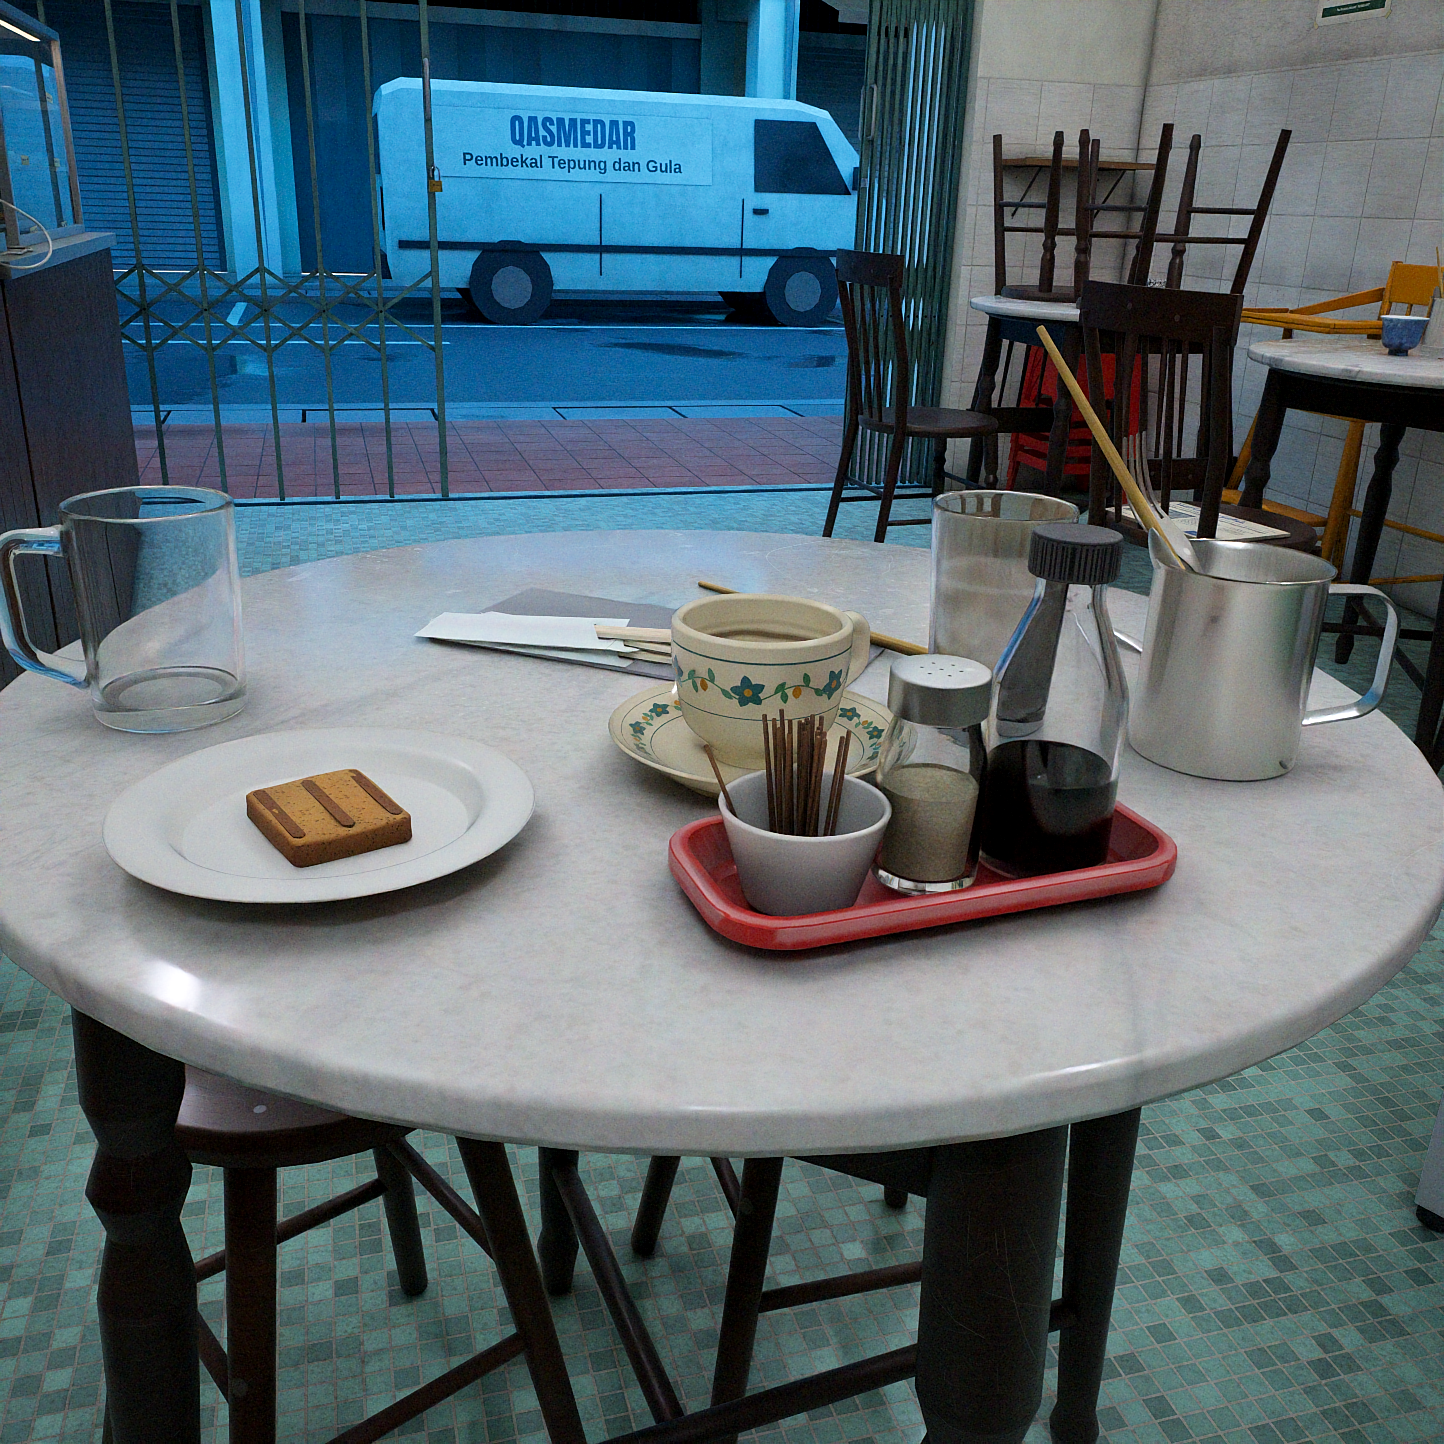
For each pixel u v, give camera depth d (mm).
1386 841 599
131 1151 709
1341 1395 1242
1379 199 3730
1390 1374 1267
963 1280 516
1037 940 508
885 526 3657
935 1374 538
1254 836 599
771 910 507
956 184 4740
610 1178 1482
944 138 4889
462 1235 1395
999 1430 534
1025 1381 531
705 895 492
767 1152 418
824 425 6445
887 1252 1392
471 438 5809
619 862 557
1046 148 4706
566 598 905
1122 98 4717
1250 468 2816
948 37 4568
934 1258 526
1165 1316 1323
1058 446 3672
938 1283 526
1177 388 4671
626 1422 1190
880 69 4544
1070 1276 1067
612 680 764
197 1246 1370
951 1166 507
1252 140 4212
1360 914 535
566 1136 416
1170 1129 1592
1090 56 4640
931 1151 520
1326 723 735
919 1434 1188
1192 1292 1354
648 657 786
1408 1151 1569
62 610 2813
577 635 793
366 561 987
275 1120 862
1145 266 3389
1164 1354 1280
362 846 537
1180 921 525
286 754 605
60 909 507
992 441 3687
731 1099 414
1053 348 682
